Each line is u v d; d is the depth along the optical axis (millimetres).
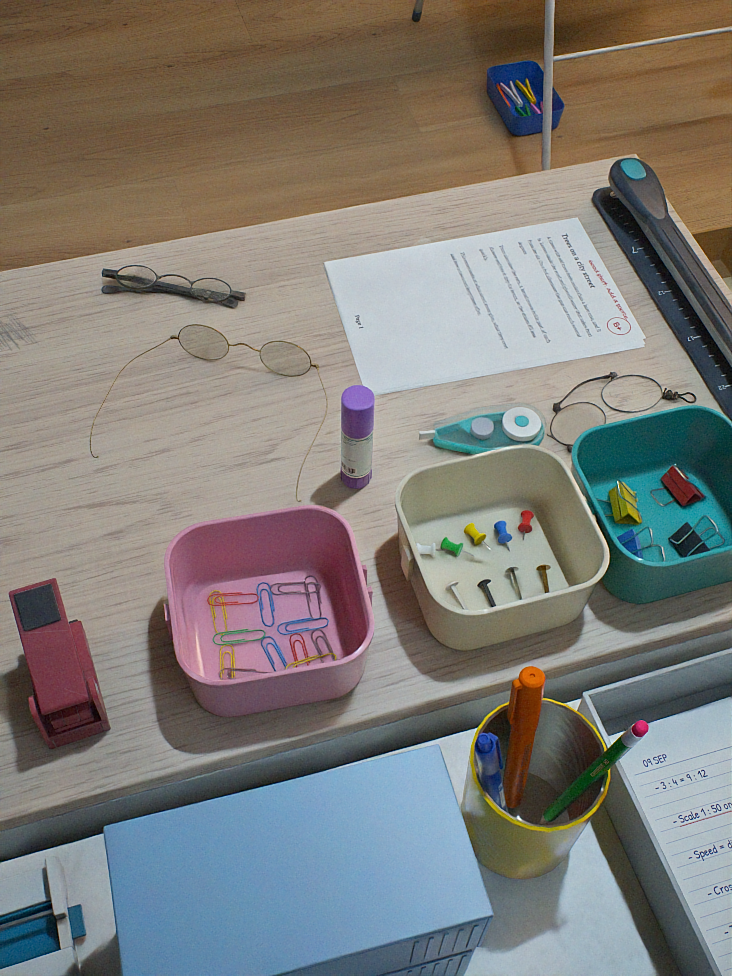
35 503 750
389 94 2268
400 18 2425
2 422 789
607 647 695
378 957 508
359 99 2256
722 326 813
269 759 668
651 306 868
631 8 2463
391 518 748
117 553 728
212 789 679
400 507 685
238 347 835
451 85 2289
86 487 758
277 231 910
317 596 708
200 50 2343
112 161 2129
